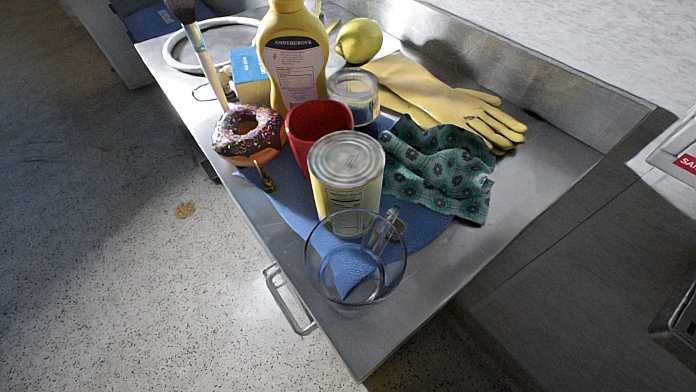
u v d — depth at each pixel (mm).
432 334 1107
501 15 446
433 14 519
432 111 444
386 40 612
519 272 702
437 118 436
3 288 1225
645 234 440
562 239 559
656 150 265
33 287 1227
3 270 1272
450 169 376
